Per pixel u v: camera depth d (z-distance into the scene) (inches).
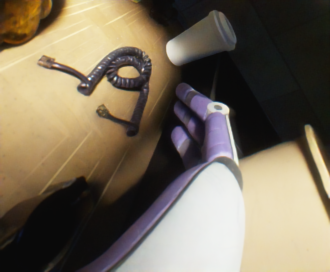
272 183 6.28
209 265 2.03
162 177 8.05
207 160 3.70
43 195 4.97
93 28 10.27
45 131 6.50
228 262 2.25
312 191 5.46
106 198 7.08
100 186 7.10
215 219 2.38
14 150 5.68
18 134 5.91
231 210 2.63
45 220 5.45
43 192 5.66
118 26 11.98
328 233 4.69
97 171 7.25
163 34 16.20
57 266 5.33
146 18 15.14
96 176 7.14
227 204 2.63
